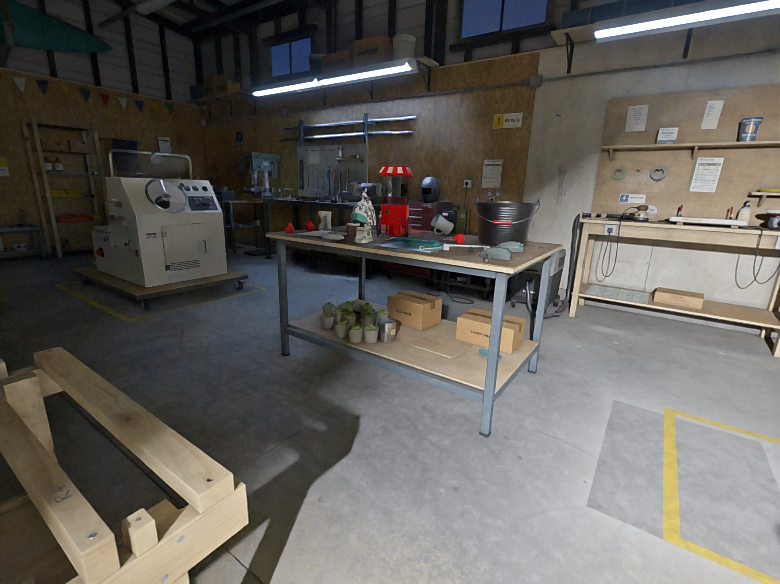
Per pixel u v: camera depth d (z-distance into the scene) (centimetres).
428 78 435.9
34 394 105.9
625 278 363.2
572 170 371.1
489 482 146.3
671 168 326.0
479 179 425.6
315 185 542.6
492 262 156.4
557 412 194.7
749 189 301.0
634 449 168.1
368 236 201.7
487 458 159.5
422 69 438.7
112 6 573.6
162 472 69.3
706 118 307.2
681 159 321.1
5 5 462.5
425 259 168.7
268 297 376.6
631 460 161.1
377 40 431.3
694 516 133.8
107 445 159.9
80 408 185.0
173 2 493.3
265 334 283.6
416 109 452.6
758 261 307.7
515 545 120.6
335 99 517.8
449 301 382.8
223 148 680.3
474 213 436.6
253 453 158.0
